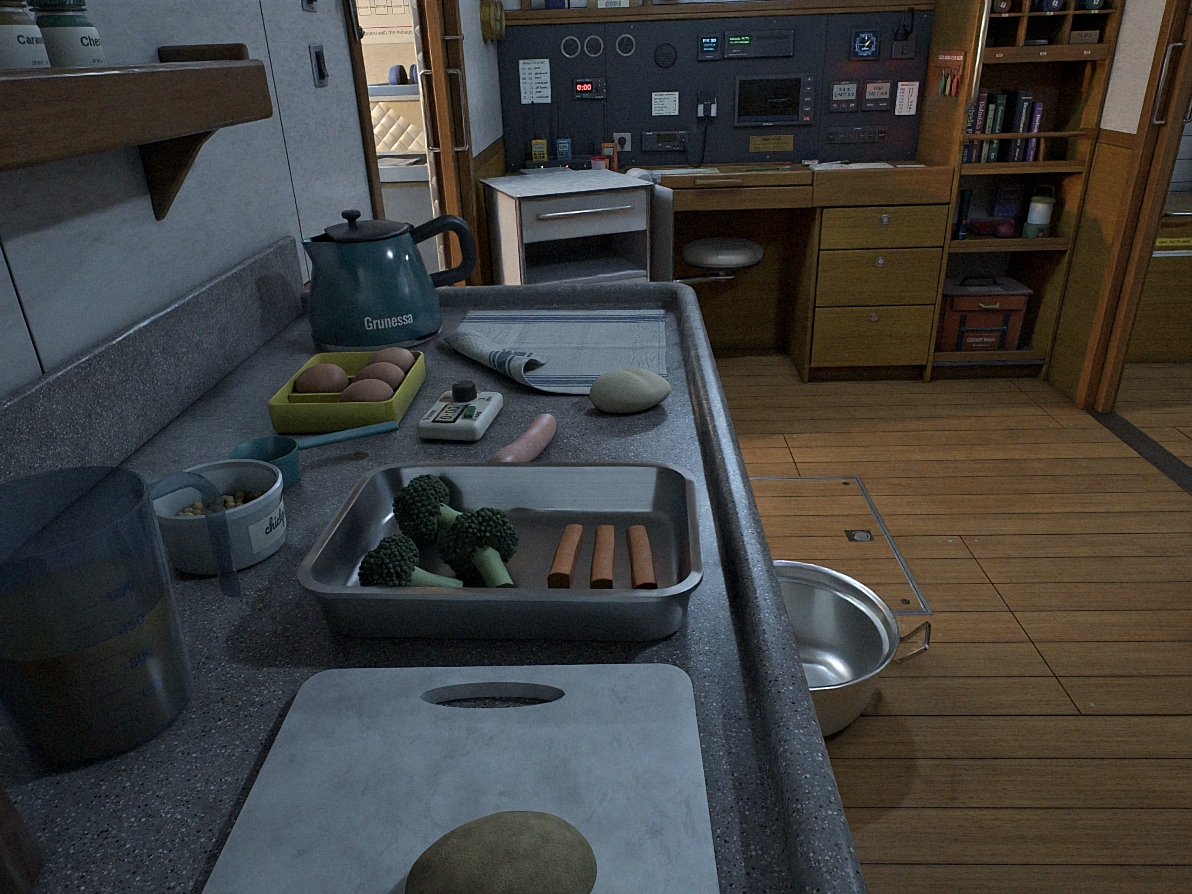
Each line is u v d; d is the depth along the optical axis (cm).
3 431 65.5
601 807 41.2
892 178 306.9
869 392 333.2
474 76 282.5
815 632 192.3
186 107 73.0
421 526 62.3
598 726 46.1
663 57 332.5
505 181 276.1
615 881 37.6
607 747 44.7
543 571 61.2
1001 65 317.0
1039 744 166.3
